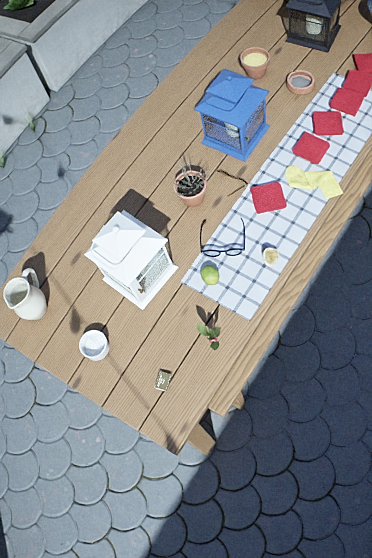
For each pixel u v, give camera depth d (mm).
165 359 1835
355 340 2611
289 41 2119
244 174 1979
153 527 2447
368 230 2733
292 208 1942
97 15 2850
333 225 2257
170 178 1984
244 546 2421
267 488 2475
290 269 1892
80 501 2477
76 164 2869
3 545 2435
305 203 1946
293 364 2594
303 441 2516
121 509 2467
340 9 2172
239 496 2470
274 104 2049
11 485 2498
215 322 1858
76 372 1833
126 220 1631
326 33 2012
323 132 1980
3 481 2503
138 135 2033
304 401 2555
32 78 2732
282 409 2550
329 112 1996
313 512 2447
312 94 2057
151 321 1864
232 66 2100
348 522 2432
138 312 1873
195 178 1854
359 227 2738
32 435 2549
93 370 1833
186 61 2114
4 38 2524
